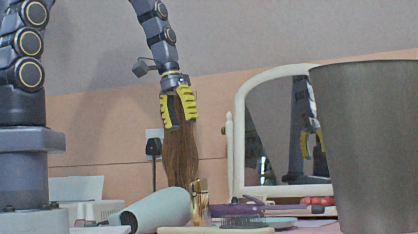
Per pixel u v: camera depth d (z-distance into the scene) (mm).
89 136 2045
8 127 1062
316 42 1623
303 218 1546
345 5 1513
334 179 1164
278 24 1619
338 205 1168
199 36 1734
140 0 1351
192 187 1338
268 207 1417
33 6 1120
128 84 1970
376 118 1101
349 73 1110
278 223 1243
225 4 1626
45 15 1137
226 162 1788
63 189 1930
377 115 1101
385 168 1100
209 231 1204
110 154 1998
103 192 2006
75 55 1949
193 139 1634
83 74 2003
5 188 1062
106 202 1756
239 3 1609
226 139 1670
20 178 1065
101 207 1734
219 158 1805
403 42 1537
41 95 1110
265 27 1640
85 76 2007
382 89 1100
